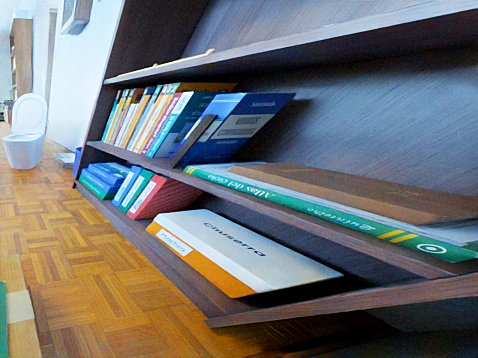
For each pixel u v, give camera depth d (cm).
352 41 22.1
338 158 35.3
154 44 57.1
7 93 541.1
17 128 139.8
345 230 22.5
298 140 39.7
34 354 20.7
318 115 36.8
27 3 250.2
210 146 43.9
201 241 42.0
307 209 25.7
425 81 27.4
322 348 31.1
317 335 37.3
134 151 61.6
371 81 31.2
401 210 20.9
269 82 42.6
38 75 269.2
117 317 40.9
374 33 19.6
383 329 33.6
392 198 22.7
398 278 31.4
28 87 290.6
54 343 36.5
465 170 25.8
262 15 42.2
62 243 63.1
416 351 24.2
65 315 41.4
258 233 48.3
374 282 33.5
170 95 46.2
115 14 92.1
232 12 47.1
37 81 275.0
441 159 27.1
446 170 26.9
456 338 25.7
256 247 40.1
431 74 26.9
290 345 35.2
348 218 22.7
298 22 37.5
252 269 34.7
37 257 57.4
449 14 15.6
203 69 38.6
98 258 56.8
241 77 47.2
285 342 36.3
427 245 18.6
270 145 43.9
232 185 33.8
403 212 20.8
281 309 27.7
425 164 28.2
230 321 34.7
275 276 33.3
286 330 38.2
